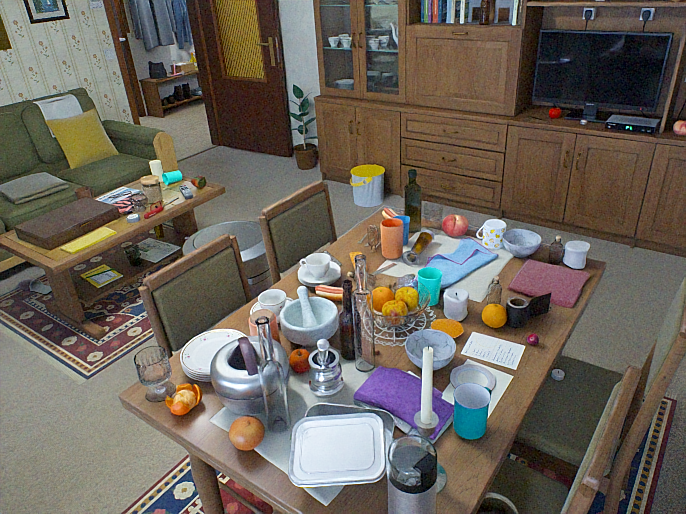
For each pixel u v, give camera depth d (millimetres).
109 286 2965
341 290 1700
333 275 1788
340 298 1691
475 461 1159
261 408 1274
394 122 3973
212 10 4914
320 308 1574
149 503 1983
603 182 3293
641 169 3136
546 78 3439
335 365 1318
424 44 3661
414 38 3682
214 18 4943
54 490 2064
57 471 2141
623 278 3100
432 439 1203
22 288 3336
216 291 1727
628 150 3132
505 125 3494
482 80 3536
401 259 1917
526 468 1471
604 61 3207
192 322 1666
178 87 6905
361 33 3894
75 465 2161
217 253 1723
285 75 4981
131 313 3060
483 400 1212
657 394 1304
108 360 2710
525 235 1928
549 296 1573
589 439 1541
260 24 4692
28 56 3963
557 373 1761
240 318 1663
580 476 945
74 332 2933
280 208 1947
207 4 4920
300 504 1093
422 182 4061
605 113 3412
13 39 3856
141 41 6672
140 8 6257
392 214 2161
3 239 2798
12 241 2771
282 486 1132
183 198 3141
